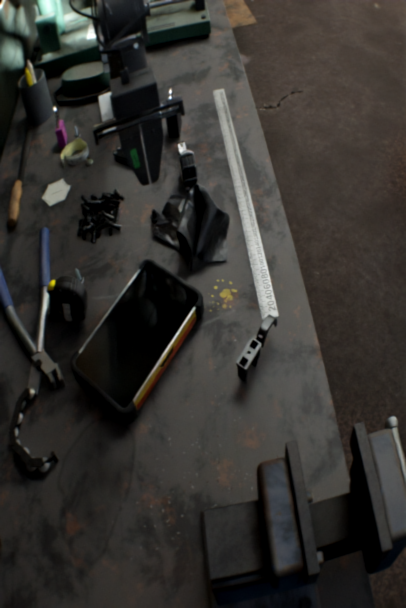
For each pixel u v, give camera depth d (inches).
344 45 120.15
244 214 38.00
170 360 31.54
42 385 31.74
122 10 24.71
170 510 26.72
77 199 41.12
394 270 79.68
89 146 44.99
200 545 25.53
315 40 122.21
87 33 54.46
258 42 123.32
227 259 35.59
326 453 27.55
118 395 29.36
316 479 26.81
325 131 100.53
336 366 71.54
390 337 73.04
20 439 29.73
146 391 30.08
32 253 38.34
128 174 42.05
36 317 34.83
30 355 32.53
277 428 28.72
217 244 36.19
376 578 55.01
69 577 24.96
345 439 65.45
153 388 30.93
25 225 40.24
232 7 136.30
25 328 34.40
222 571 20.15
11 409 30.95
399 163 93.70
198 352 32.00
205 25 52.71
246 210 38.20
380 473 19.91
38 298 35.76
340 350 72.87
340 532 21.12
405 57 116.11
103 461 28.60
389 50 118.20
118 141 44.82
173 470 27.97
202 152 42.56
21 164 44.26
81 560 25.47
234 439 28.64
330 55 117.52
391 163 93.83
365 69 113.22
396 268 79.86
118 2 24.62
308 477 26.93
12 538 26.26
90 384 29.72
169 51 53.16
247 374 30.81
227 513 21.53
